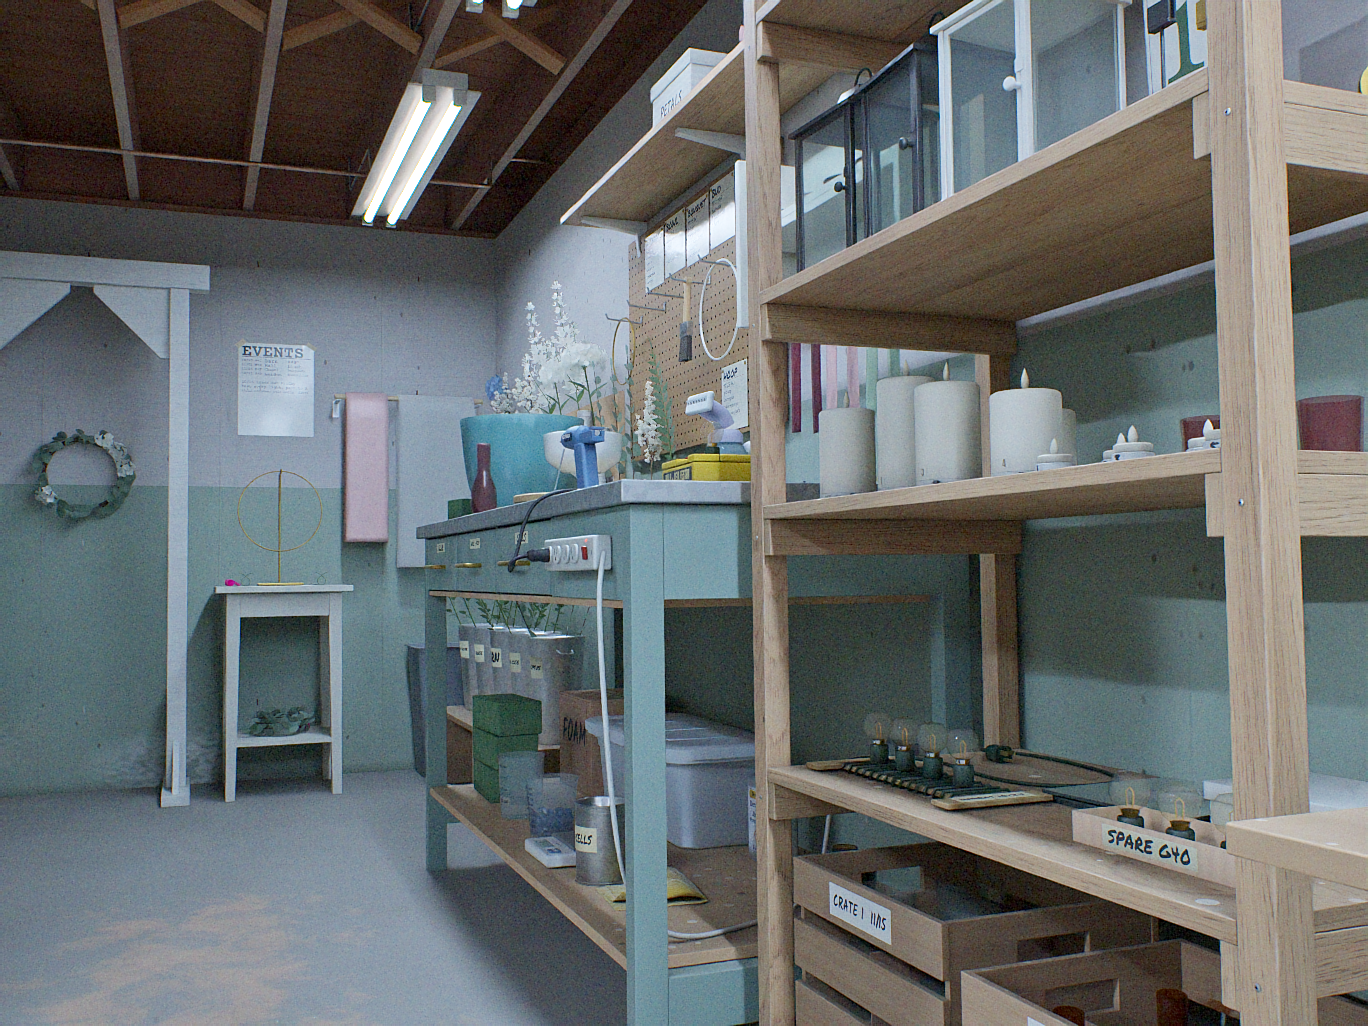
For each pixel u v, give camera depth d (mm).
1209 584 1535
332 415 4910
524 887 3055
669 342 3213
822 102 2489
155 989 2328
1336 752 1363
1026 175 1183
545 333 4435
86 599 4559
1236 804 940
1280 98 947
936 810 1385
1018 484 1191
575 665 3586
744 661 2822
